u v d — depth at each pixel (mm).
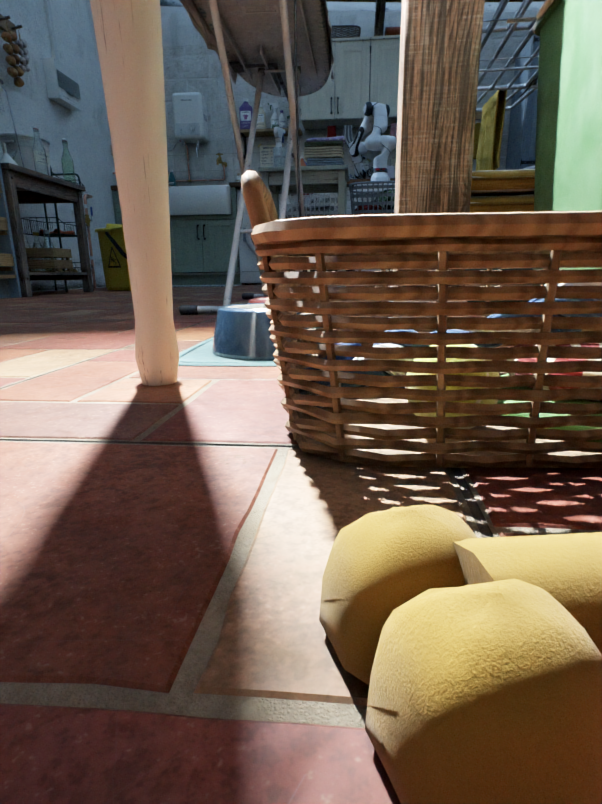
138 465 328
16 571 213
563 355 291
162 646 169
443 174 846
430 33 797
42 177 2820
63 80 3861
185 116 4854
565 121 746
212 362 678
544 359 292
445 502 272
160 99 498
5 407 474
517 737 98
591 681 105
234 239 1585
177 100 4826
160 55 492
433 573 142
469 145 831
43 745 135
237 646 169
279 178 2526
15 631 177
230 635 174
